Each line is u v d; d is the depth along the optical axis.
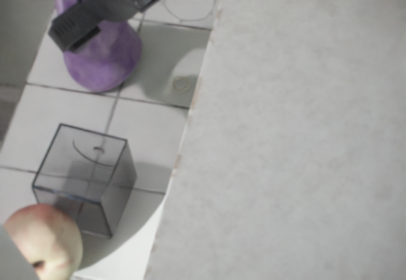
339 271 0.494
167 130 1.197
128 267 1.113
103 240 1.132
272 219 0.510
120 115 1.213
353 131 0.532
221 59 0.562
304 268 0.496
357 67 0.552
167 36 1.266
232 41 0.567
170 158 1.178
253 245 0.504
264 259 0.500
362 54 0.556
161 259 0.504
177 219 0.515
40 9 1.880
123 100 1.223
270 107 0.544
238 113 0.543
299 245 0.502
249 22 0.573
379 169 0.520
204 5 1.285
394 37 0.560
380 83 0.546
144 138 1.194
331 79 0.549
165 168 1.172
